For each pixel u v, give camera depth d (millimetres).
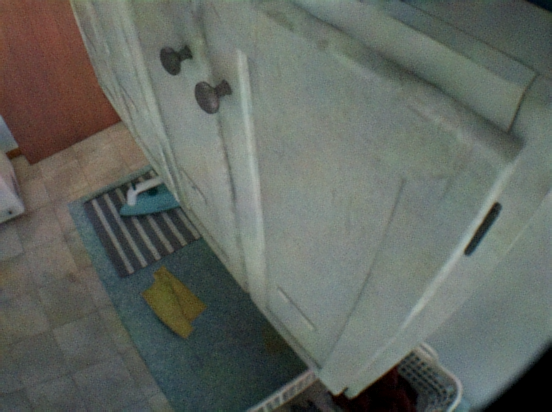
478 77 162
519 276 445
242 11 303
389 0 215
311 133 287
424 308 246
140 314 1141
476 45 170
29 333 1812
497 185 144
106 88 1275
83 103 3021
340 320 373
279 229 417
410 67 202
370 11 216
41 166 2969
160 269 1281
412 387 672
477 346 556
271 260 499
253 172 420
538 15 177
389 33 208
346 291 332
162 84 608
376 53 218
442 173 175
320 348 470
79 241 2371
